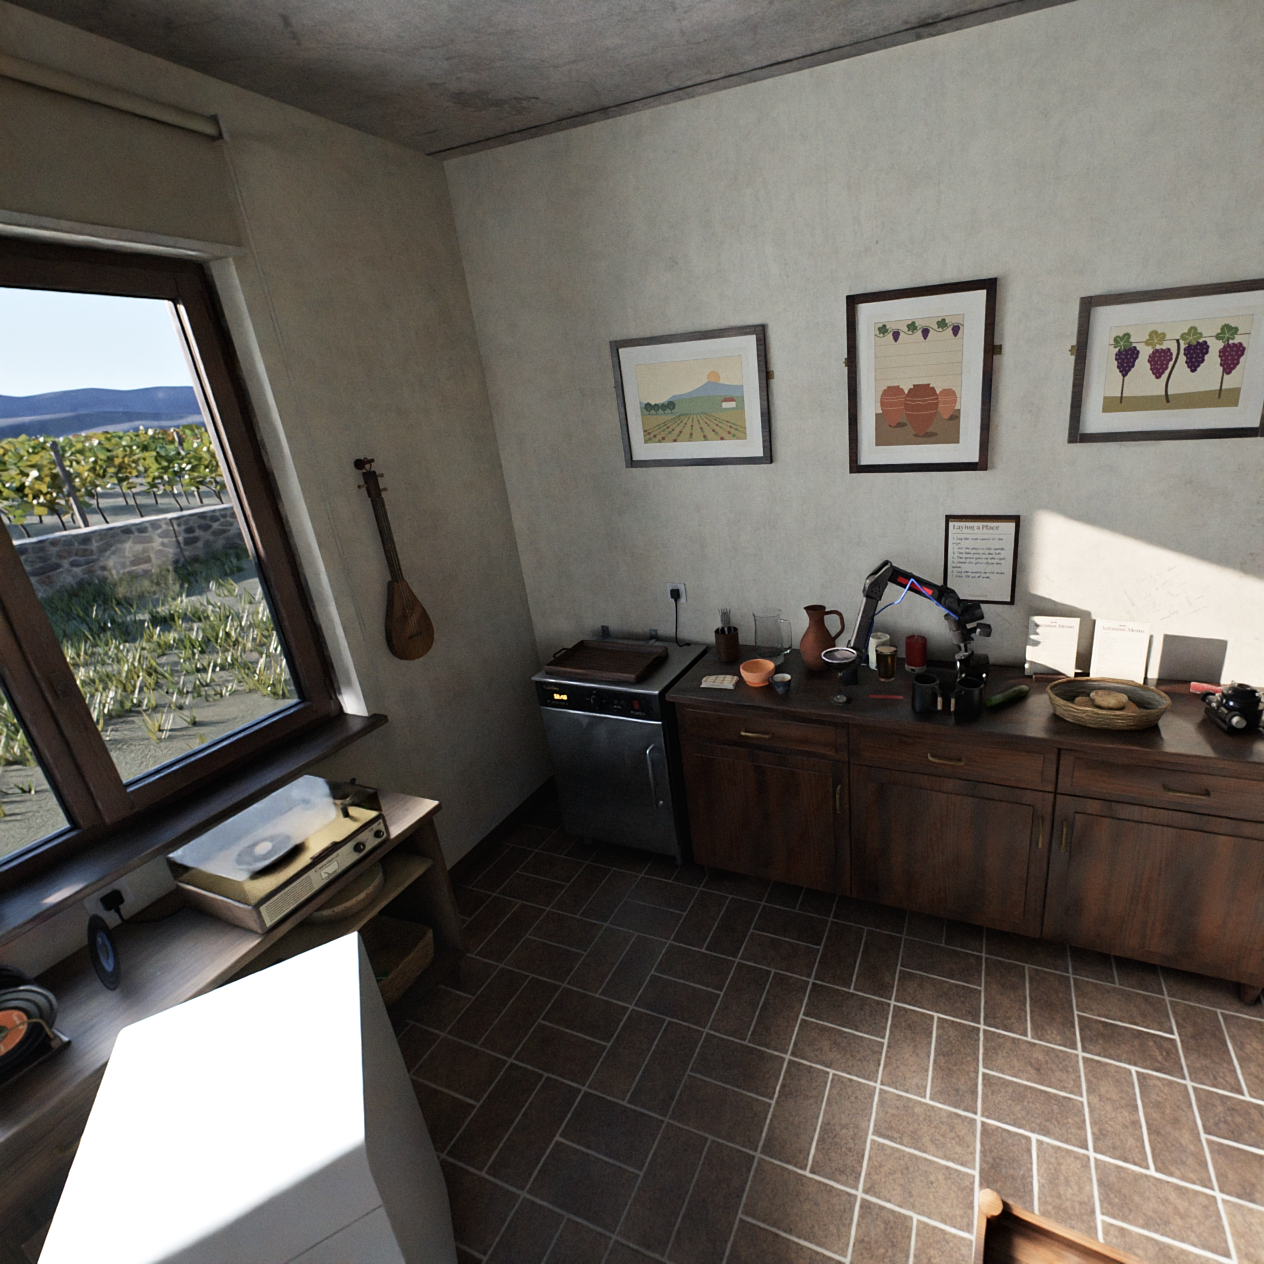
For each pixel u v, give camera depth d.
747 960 2.212
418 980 2.089
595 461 2.628
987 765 1.929
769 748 2.199
